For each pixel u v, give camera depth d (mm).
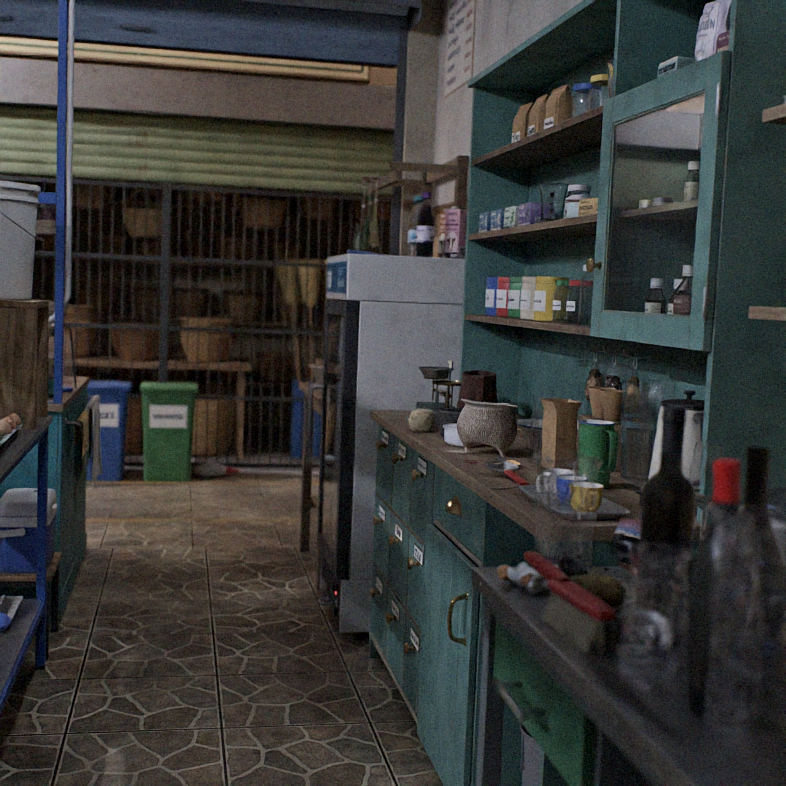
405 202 5535
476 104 3829
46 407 3608
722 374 2075
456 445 3029
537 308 3283
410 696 3256
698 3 2584
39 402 3602
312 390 4563
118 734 3202
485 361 3925
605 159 2562
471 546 2623
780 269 2077
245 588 4797
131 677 3666
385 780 2972
